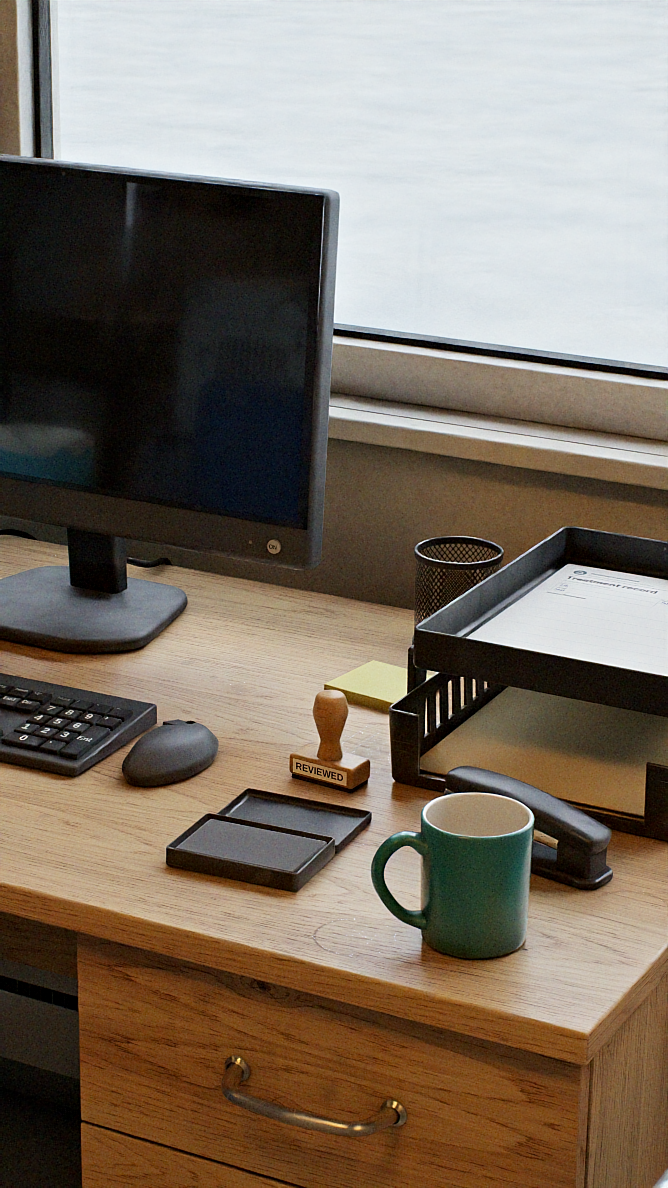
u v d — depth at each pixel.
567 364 2.529
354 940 1.822
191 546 2.342
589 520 2.485
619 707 2.004
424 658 2.074
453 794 1.829
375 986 1.767
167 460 2.332
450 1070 1.782
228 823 1.975
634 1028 1.815
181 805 2.041
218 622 2.448
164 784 2.075
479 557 2.554
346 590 2.639
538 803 1.920
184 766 2.082
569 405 2.509
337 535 2.625
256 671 2.325
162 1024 1.895
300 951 1.805
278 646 2.387
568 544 2.340
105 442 2.360
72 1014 2.896
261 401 2.273
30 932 2.629
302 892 1.894
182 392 2.310
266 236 2.237
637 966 1.789
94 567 2.473
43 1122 2.993
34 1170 2.895
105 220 2.311
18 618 2.404
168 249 2.286
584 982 1.766
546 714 2.209
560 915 1.863
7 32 2.692
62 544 2.796
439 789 2.068
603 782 2.071
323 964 1.787
